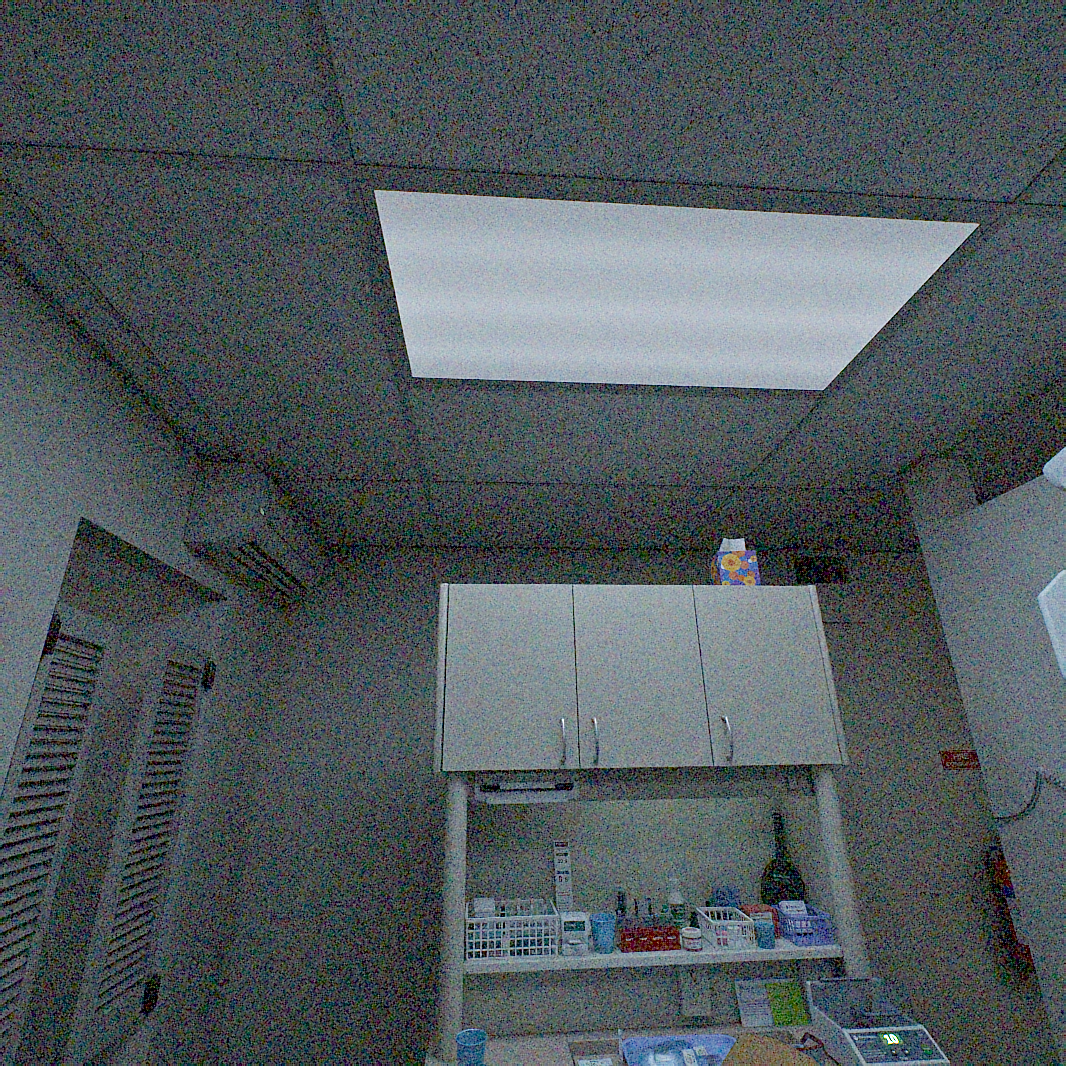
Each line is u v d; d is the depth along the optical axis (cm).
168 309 125.9
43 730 129.3
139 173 96.1
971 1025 225.6
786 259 115.1
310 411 165.0
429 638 263.5
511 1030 130.2
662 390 157.0
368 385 153.5
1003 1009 228.3
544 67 82.0
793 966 138.7
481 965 128.3
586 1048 126.4
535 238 109.4
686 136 91.6
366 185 98.4
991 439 186.3
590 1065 116.6
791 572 284.9
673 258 114.4
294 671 254.0
